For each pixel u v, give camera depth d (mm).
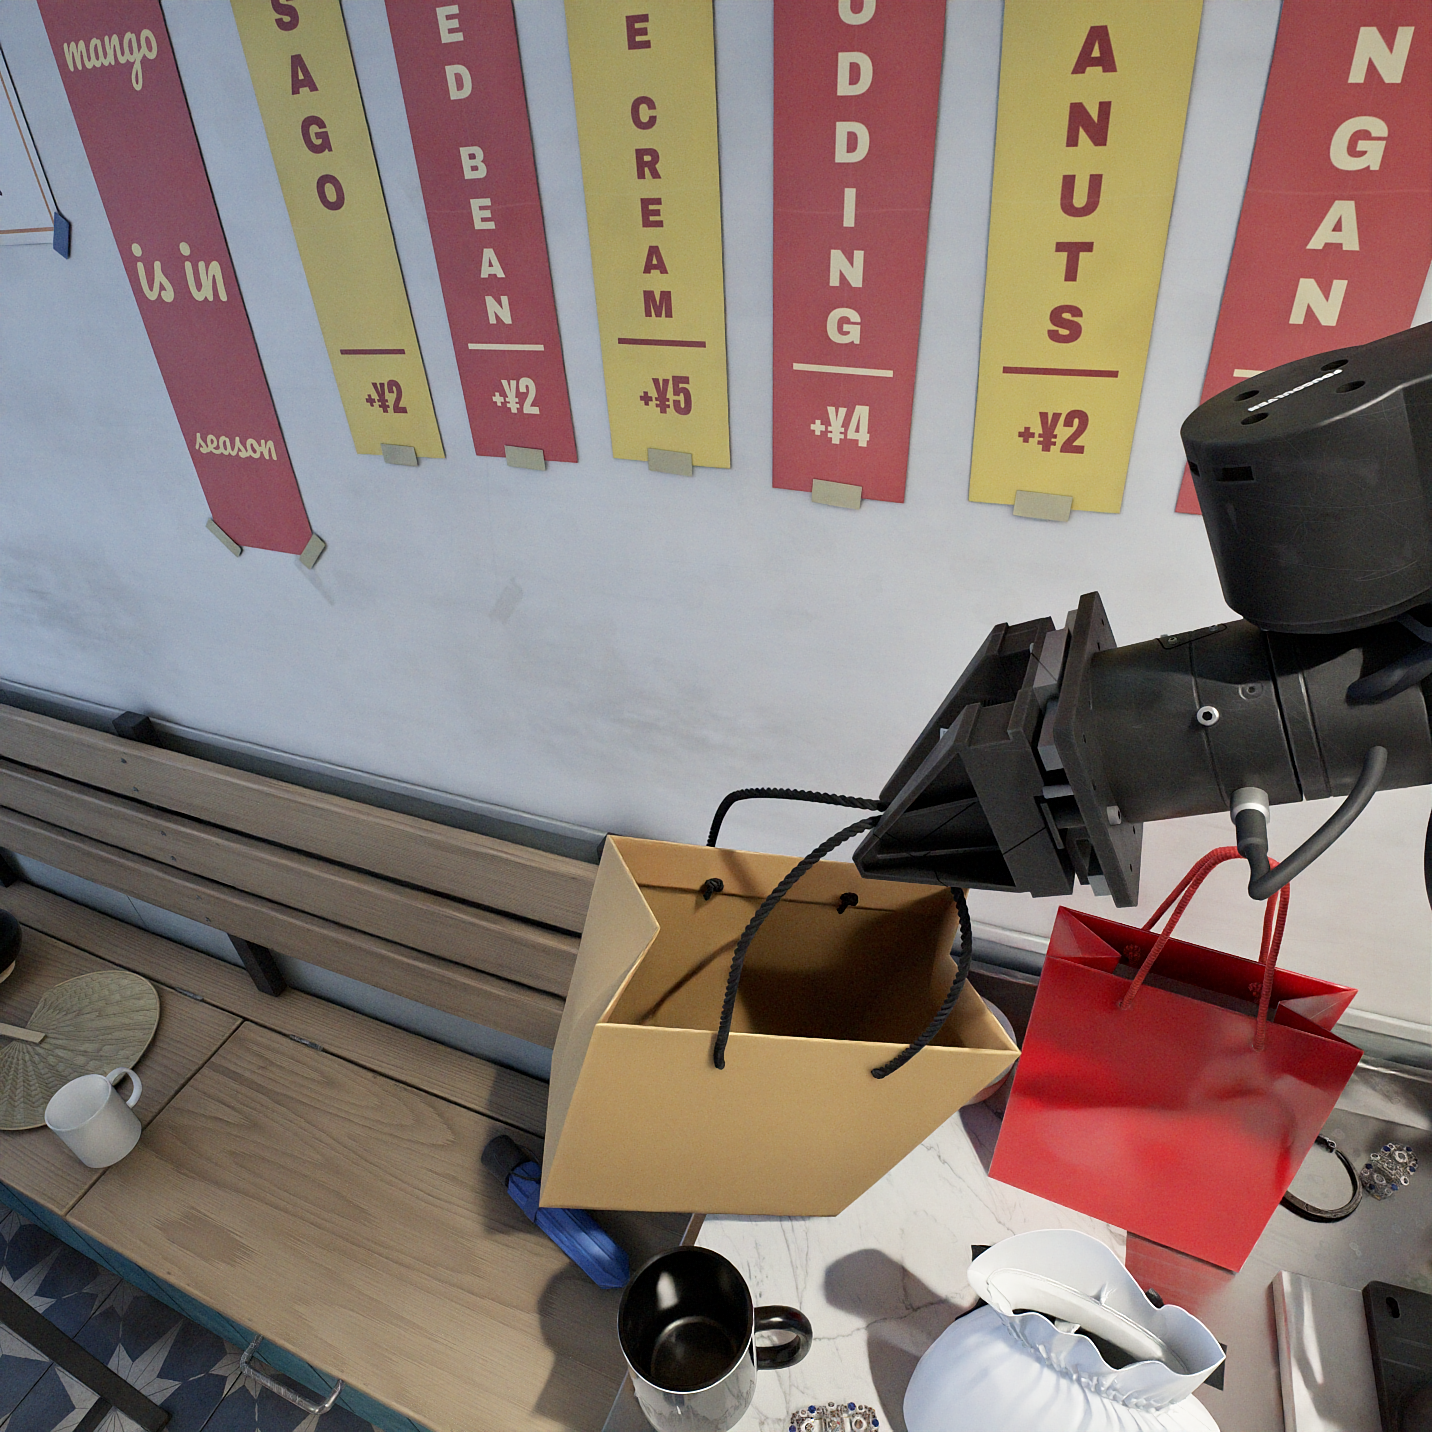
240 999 1344
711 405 585
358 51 537
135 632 994
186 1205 1080
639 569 683
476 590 758
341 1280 1003
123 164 645
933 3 421
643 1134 458
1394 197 395
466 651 805
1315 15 370
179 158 625
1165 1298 590
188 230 658
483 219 569
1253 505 229
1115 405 494
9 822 1324
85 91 621
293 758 1003
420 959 1065
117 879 1277
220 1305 982
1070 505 534
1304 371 241
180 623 950
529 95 516
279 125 583
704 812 807
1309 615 235
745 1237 641
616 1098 425
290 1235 1047
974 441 535
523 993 1017
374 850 949
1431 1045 650
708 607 679
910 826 345
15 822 1317
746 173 498
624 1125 449
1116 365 482
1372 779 242
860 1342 580
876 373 533
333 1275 1008
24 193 696
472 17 501
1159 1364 358
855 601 629
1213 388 470
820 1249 631
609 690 766
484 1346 942
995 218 464
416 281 614
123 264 700
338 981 1302
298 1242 1040
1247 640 269
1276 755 260
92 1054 1264
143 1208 1078
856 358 533
